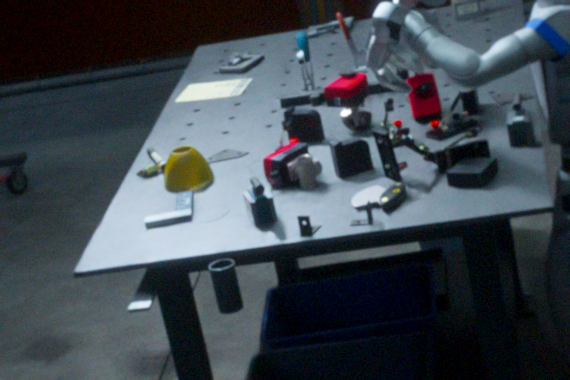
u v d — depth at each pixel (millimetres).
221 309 2840
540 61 2995
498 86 3444
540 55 2897
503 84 3451
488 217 2772
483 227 2898
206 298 4808
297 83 3767
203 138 3505
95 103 7120
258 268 4950
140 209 3147
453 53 2898
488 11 4044
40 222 5754
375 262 4228
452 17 4058
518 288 4270
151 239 2978
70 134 6736
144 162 3426
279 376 3535
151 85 7223
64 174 6232
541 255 4627
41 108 7218
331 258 4911
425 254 4209
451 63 2892
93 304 4935
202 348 3082
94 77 6339
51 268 5298
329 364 3512
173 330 3047
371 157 3099
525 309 4286
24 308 5014
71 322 4836
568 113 3027
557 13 2904
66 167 6312
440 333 3798
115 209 3176
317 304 3853
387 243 2958
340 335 3550
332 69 3822
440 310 3917
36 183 6194
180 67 6278
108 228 3080
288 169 3082
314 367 3518
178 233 2980
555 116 3037
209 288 4876
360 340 3488
